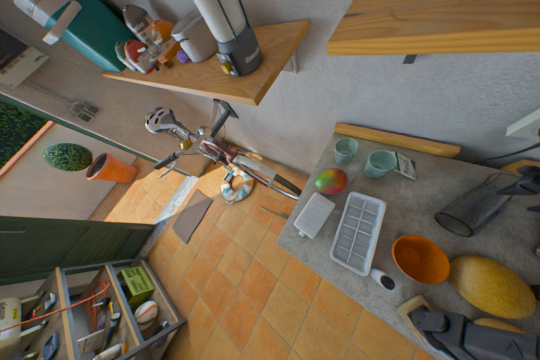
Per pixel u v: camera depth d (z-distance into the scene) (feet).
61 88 3.206
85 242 4.968
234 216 5.547
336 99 1.840
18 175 6.500
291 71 1.685
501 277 1.049
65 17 1.981
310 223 1.716
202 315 4.577
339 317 3.530
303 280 4.053
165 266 5.721
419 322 1.063
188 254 5.578
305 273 4.100
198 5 0.862
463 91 1.160
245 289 4.453
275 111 2.751
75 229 4.697
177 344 4.497
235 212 5.599
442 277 1.184
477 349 0.754
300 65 1.675
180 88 1.569
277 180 2.718
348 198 1.683
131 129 4.381
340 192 1.842
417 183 1.611
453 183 1.509
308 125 2.611
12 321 3.145
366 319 3.368
